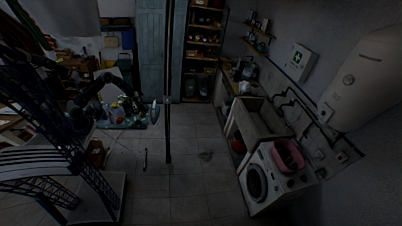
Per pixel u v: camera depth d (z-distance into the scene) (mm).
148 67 2618
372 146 975
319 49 1423
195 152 2465
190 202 1849
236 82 2559
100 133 2382
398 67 678
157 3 1991
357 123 881
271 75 2317
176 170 2171
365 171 1008
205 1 2192
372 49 730
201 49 3094
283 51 2026
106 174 1727
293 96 1851
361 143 1034
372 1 1008
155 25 2194
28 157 783
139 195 1790
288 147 1594
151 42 2354
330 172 1261
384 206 943
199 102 3440
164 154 2339
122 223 1487
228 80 2561
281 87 2088
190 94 3327
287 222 1742
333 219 1207
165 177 2058
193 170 2216
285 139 1586
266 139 1720
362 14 1046
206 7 2216
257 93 2404
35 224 1363
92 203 1428
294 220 1649
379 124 944
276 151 1430
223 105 3098
